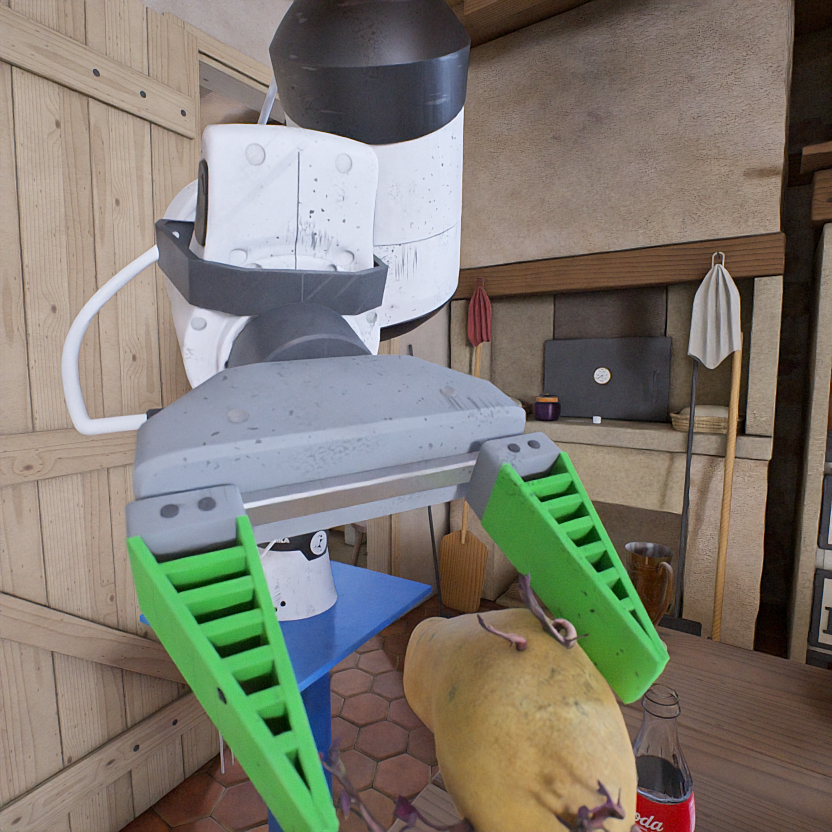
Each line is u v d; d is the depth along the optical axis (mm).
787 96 1939
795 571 1917
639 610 131
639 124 1955
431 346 2435
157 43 1236
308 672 655
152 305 1266
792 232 2305
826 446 1827
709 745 530
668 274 1927
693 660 686
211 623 107
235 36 1496
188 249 197
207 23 1422
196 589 112
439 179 268
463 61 244
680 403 2199
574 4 2039
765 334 1772
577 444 2206
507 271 2306
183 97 1285
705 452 1887
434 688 148
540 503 155
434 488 178
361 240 212
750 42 1731
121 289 1196
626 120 1978
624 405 2312
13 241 1000
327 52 222
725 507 1806
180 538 125
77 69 1064
